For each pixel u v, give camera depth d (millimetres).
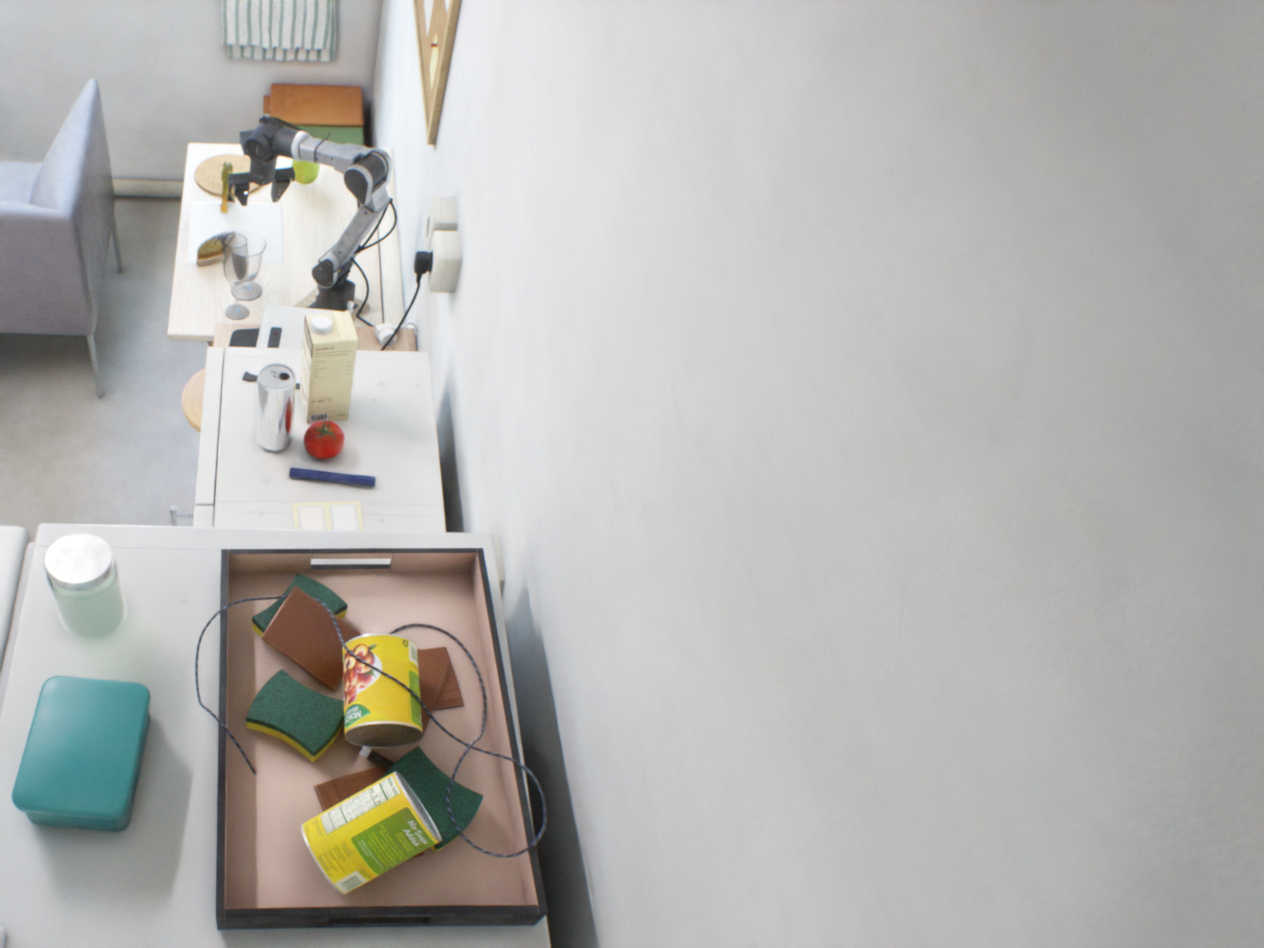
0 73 3478
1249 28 347
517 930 938
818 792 579
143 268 3636
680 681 767
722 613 700
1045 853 418
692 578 750
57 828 978
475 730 1043
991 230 458
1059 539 413
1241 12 351
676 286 798
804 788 593
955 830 469
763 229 663
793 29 639
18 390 3273
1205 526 353
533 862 924
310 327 1527
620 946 886
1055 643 414
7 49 3408
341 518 1553
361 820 892
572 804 1025
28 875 952
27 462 3101
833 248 581
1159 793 368
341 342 1515
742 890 667
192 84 3501
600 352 974
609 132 975
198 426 2615
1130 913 379
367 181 2044
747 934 660
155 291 3568
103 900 941
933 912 483
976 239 467
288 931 930
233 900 936
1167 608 366
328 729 1008
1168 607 366
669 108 830
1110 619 389
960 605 468
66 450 3133
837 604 563
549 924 1100
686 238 783
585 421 1012
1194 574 356
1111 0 402
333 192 2706
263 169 2229
